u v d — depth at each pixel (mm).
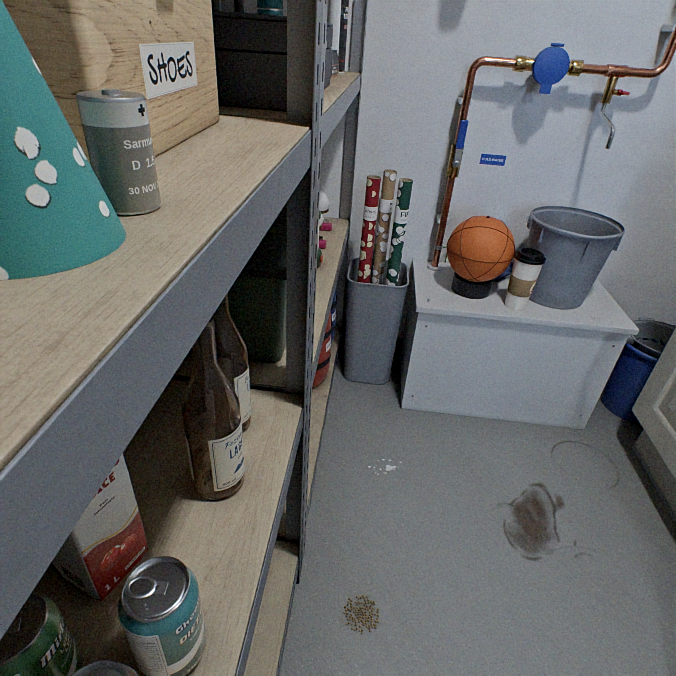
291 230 636
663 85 1269
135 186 254
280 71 594
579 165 1399
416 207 1517
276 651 842
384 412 1540
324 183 1506
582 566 1126
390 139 1414
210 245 242
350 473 1319
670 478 1288
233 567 532
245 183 329
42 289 187
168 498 603
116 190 252
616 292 1604
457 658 942
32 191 188
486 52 1270
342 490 1268
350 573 1075
